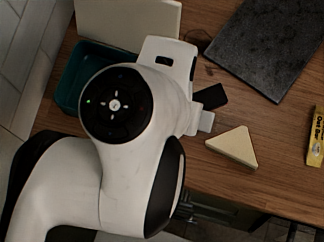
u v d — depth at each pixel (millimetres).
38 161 467
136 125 414
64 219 490
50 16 851
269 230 1242
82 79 933
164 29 803
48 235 1225
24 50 797
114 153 428
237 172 935
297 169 940
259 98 948
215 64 949
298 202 936
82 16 827
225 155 918
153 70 451
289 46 944
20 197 459
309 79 955
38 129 926
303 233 1109
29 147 471
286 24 947
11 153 888
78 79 933
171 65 541
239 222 1453
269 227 1178
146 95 413
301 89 952
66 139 488
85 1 794
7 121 817
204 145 937
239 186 934
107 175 448
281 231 1190
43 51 871
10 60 760
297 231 1103
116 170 442
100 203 467
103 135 416
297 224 992
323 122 928
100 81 414
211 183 932
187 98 546
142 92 413
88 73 934
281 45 943
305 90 953
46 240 1220
